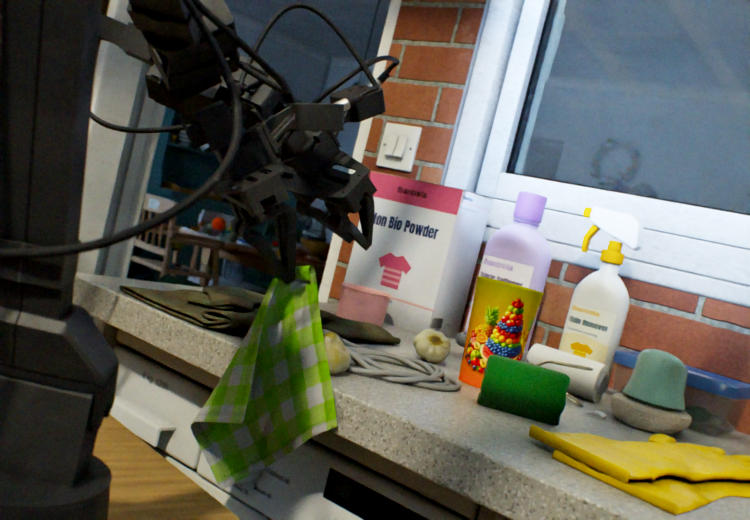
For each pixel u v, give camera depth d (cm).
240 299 99.7
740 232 118.8
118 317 97.5
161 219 44.9
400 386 84.4
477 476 65.2
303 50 774.2
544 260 125.8
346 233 93.7
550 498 61.1
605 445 73.2
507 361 84.3
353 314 126.8
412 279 134.6
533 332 134.6
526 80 144.9
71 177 42.7
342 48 747.0
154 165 665.3
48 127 41.6
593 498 60.0
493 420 79.0
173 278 285.5
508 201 145.2
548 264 126.8
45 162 42.4
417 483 77.4
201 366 87.2
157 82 76.8
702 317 118.2
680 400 95.2
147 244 440.6
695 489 69.2
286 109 76.0
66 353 46.7
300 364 78.3
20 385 48.2
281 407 79.1
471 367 96.0
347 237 93.9
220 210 687.2
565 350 120.4
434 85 152.8
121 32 78.7
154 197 437.7
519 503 62.7
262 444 81.4
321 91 805.1
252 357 76.1
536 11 144.1
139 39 78.3
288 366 79.2
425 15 155.9
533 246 125.5
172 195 647.6
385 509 79.0
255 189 68.9
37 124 41.6
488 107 146.7
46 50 40.0
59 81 40.6
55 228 44.0
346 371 85.2
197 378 98.6
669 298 121.4
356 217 161.1
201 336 87.8
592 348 118.0
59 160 42.4
